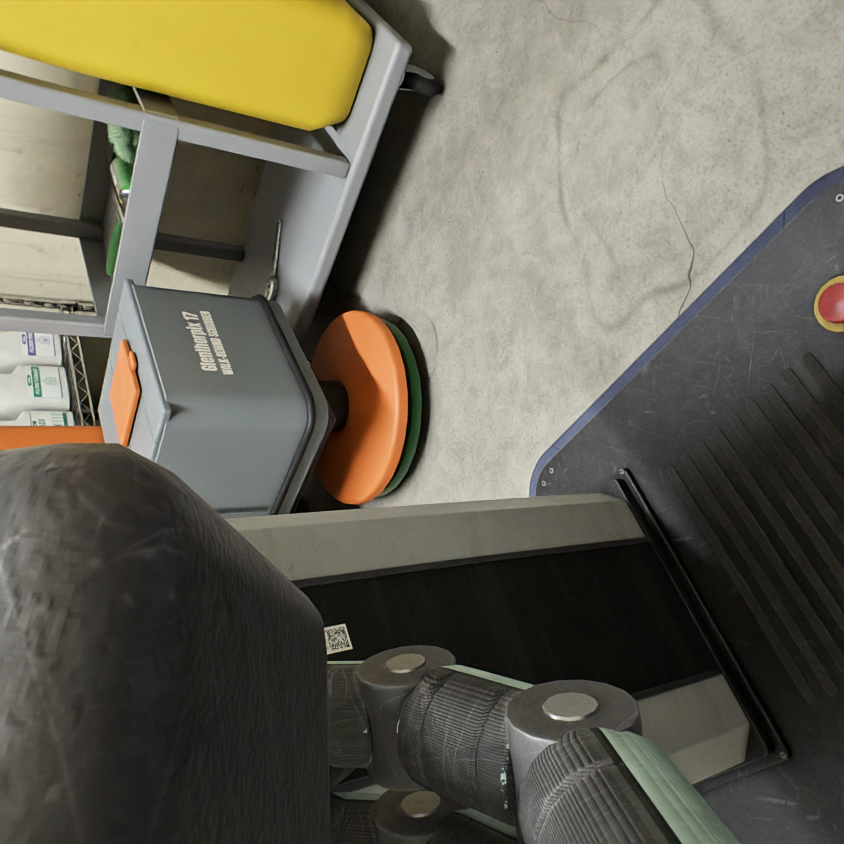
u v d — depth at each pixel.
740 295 0.700
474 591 0.607
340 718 0.150
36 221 1.763
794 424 0.654
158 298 1.435
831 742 0.626
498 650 0.582
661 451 0.769
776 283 0.671
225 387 1.315
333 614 0.532
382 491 1.597
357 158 1.540
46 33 1.214
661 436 0.770
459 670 0.148
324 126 1.548
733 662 0.692
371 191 1.806
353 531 0.586
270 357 1.439
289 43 1.382
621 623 0.666
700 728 0.634
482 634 0.584
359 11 1.534
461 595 0.598
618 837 0.092
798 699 0.649
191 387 1.278
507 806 0.126
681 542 0.748
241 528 0.544
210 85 1.373
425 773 0.138
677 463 0.753
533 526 0.690
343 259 1.922
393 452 1.526
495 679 0.143
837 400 0.624
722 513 0.710
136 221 1.442
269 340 1.481
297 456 1.413
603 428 0.834
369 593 0.557
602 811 0.098
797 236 0.656
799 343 0.653
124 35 1.260
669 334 0.765
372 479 1.577
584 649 0.626
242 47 1.352
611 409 0.825
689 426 0.742
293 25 1.363
